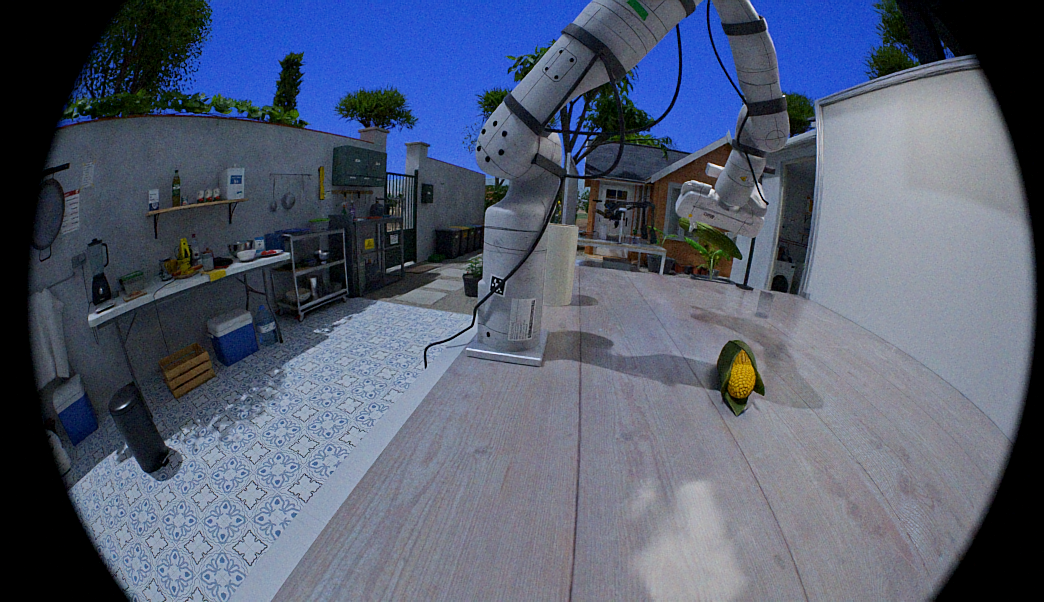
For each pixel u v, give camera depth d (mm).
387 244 4451
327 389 1563
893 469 137
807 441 237
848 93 559
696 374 409
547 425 299
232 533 503
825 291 900
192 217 1352
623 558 152
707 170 554
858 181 656
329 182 2975
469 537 167
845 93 577
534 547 163
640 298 798
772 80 264
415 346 2271
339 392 1562
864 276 666
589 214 7664
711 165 541
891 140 426
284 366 1684
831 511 137
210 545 388
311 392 1498
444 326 2703
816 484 175
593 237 3971
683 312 702
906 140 351
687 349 494
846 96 587
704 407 328
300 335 2165
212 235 1598
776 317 711
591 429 295
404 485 203
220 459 789
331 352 1994
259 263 1644
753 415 303
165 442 645
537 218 383
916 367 340
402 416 291
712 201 521
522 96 305
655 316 660
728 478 214
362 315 2759
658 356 466
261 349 1818
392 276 4335
